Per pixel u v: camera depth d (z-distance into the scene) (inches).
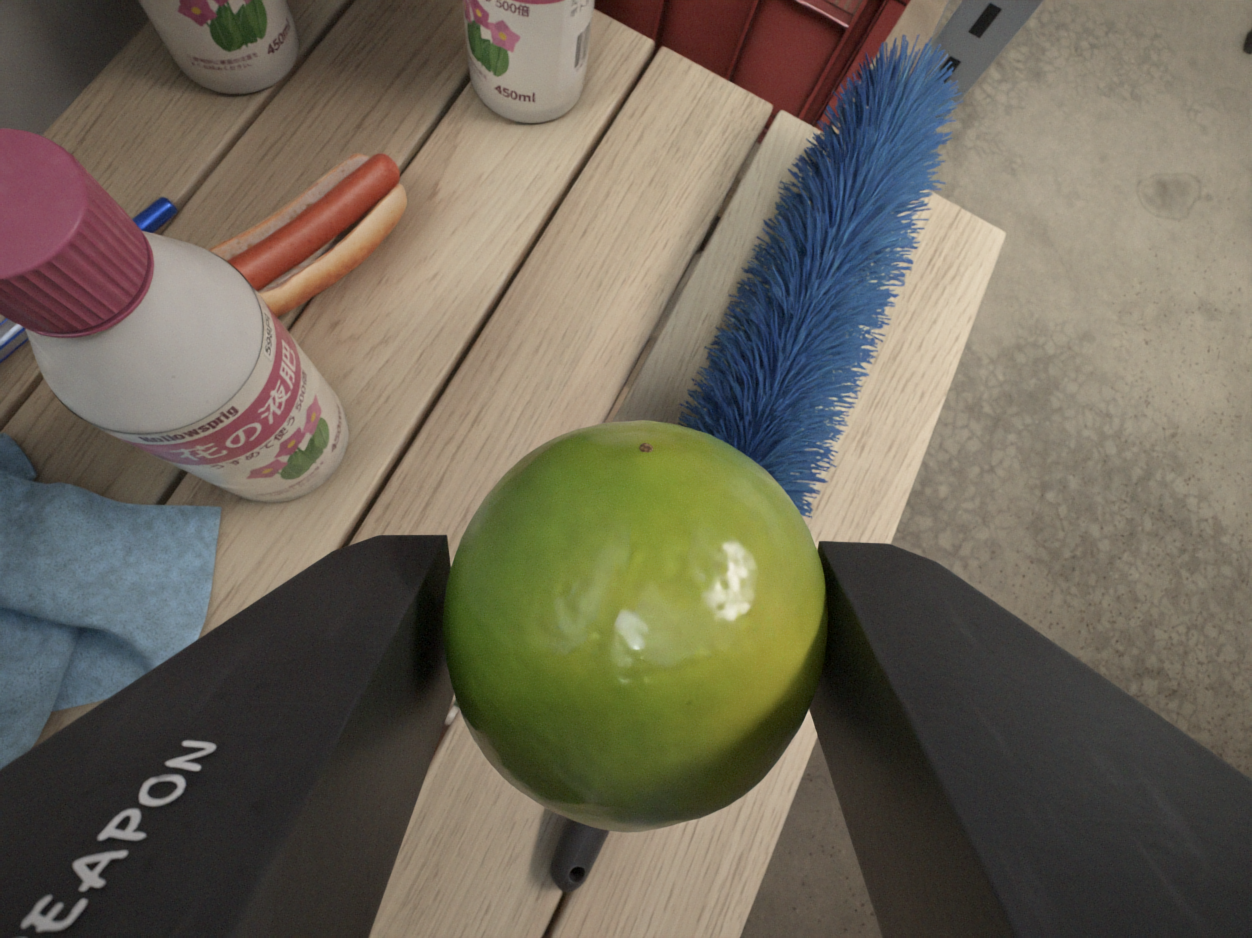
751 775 3.15
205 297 8.57
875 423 16.43
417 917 12.64
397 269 15.56
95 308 7.17
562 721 2.84
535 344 15.62
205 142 15.60
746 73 22.46
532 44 14.48
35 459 13.50
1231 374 57.94
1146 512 53.47
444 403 14.99
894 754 2.66
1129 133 62.75
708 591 2.81
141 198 15.07
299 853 2.15
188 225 15.08
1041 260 57.72
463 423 14.95
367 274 15.43
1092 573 51.52
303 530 13.94
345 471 14.34
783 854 43.59
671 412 15.72
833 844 44.18
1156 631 51.18
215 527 13.62
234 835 2.07
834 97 21.20
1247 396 57.66
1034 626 49.81
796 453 13.74
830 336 13.58
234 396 9.25
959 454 52.21
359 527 14.75
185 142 15.53
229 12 13.92
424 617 3.44
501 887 12.96
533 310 15.81
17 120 15.32
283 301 13.85
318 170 15.84
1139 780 2.28
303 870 2.17
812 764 45.18
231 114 15.85
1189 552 53.21
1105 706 2.61
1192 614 51.98
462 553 3.35
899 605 3.22
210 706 2.59
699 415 13.92
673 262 16.65
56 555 12.27
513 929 12.82
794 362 13.20
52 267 6.42
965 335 17.40
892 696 2.69
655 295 16.36
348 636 2.99
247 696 2.64
